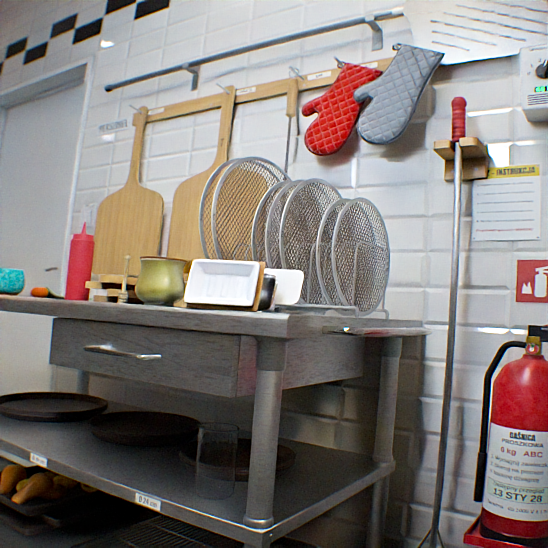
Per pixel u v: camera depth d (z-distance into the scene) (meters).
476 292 1.217
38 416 1.348
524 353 1.144
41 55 2.386
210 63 1.767
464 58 1.259
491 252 1.209
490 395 1.171
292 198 1.044
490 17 1.218
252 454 0.801
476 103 1.265
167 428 1.366
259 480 0.788
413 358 1.279
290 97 1.463
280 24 1.625
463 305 1.230
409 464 1.249
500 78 1.238
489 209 1.219
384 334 0.898
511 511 0.959
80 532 1.272
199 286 0.879
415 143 1.340
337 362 1.121
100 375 1.872
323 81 1.491
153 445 1.213
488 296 1.201
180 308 0.876
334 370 1.110
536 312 1.141
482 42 1.271
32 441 1.169
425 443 1.236
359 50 1.460
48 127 2.447
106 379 1.853
